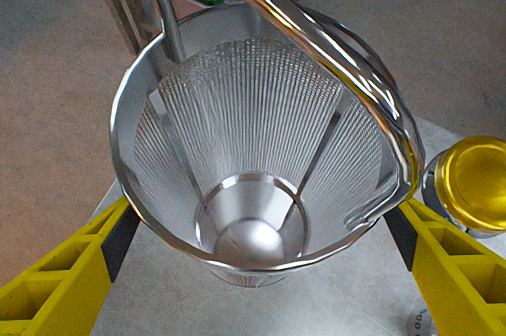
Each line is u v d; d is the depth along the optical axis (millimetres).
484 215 235
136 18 1180
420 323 272
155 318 290
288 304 297
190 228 282
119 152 114
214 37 144
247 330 290
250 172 315
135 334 286
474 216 235
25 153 1218
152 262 303
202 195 285
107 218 116
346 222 119
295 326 292
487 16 1453
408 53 1388
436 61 1381
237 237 308
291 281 302
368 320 295
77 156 1221
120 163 113
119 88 121
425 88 1344
